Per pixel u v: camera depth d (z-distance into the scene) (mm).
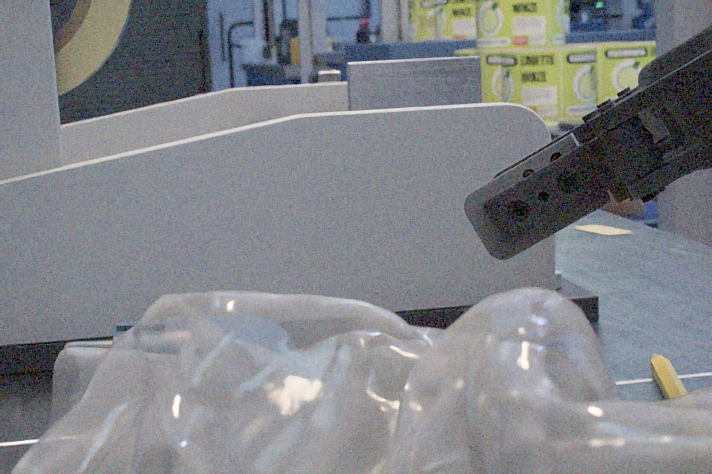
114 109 15925
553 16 1982
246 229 523
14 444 425
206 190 518
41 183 506
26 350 515
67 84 543
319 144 523
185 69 16011
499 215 350
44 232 509
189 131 889
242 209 522
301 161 523
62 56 540
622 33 2399
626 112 316
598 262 698
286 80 4609
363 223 532
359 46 2636
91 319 518
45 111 510
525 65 1831
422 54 2338
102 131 879
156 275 520
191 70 16024
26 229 508
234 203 521
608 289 624
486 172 538
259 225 524
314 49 4345
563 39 2015
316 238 529
